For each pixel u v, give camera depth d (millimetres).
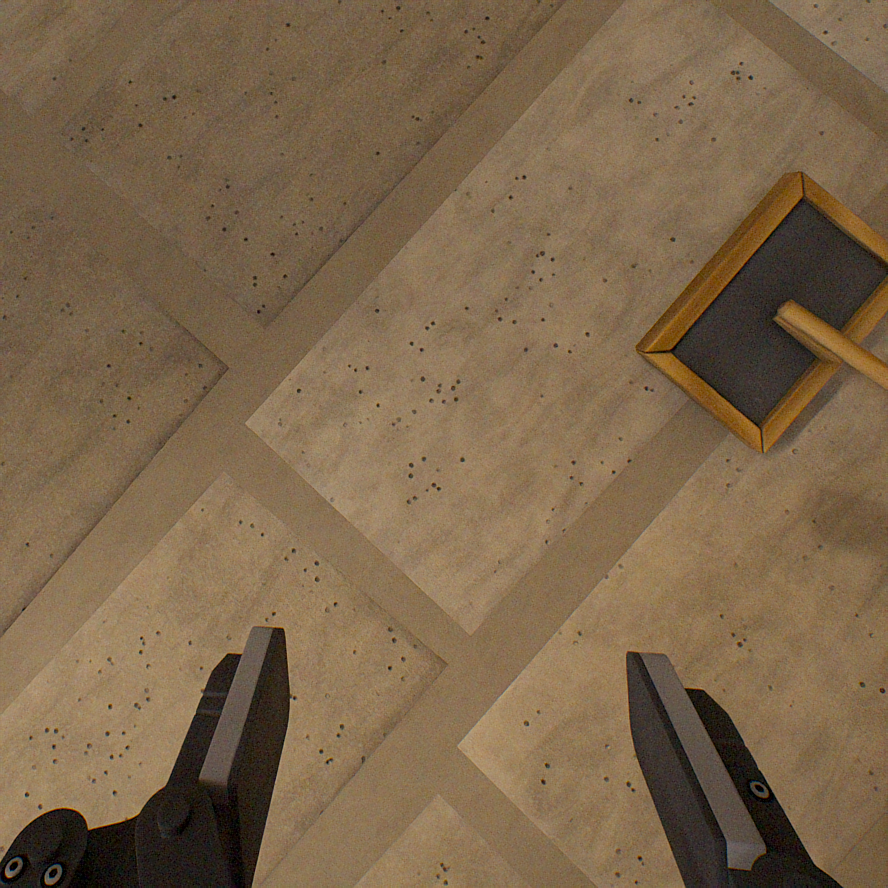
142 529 323
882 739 288
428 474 313
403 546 312
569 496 308
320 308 324
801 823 287
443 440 314
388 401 317
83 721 316
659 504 305
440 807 301
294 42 334
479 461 312
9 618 322
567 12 327
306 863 305
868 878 286
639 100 319
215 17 338
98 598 322
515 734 300
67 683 318
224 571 316
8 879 88
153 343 326
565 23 326
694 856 95
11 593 322
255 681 120
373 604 310
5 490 327
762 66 316
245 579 315
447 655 307
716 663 296
